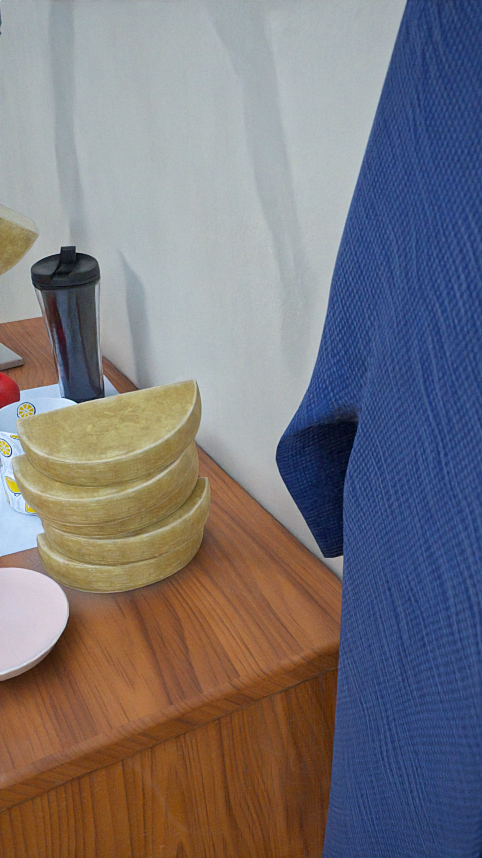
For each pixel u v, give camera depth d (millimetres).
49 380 1004
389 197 323
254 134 572
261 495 715
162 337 857
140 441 540
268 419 664
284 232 566
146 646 543
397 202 317
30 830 481
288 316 590
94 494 541
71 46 901
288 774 581
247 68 559
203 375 775
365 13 431
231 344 696
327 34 466
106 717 486
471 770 303
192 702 497
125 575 592
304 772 589
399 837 395
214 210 663
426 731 349
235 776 553
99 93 854
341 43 456
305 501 472
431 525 320
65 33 910
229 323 689
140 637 552
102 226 959
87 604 588
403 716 372
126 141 814
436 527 315
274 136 547
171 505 589
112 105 826
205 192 670
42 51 1012
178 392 576
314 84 490
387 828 407
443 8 267
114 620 570
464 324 275
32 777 455
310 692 557
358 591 408
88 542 578
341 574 611
